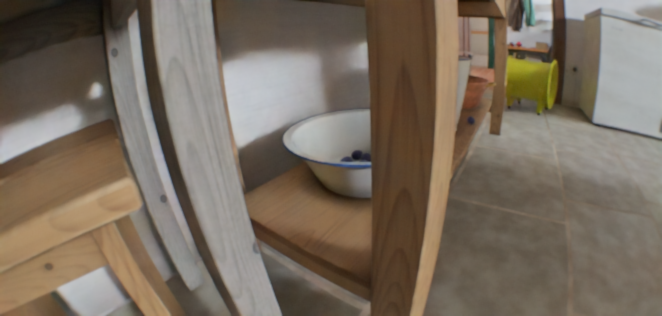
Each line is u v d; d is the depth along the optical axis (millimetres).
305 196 589
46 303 198
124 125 386
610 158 923
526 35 3831
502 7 930
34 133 283
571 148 1095
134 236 275
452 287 518
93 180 132
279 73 777
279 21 736
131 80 383
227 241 220
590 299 356
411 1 195
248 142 730
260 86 730
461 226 714
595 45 1272
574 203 695
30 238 80
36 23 216
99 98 396
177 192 209
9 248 65
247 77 690
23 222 79
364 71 1141
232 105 669
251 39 675
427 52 202
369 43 231
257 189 627
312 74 890
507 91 1849
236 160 582
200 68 178
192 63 172
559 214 666
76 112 358
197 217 196
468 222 726
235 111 679
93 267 140
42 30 230
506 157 1093
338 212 526
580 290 392
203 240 208
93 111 389
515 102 2034
